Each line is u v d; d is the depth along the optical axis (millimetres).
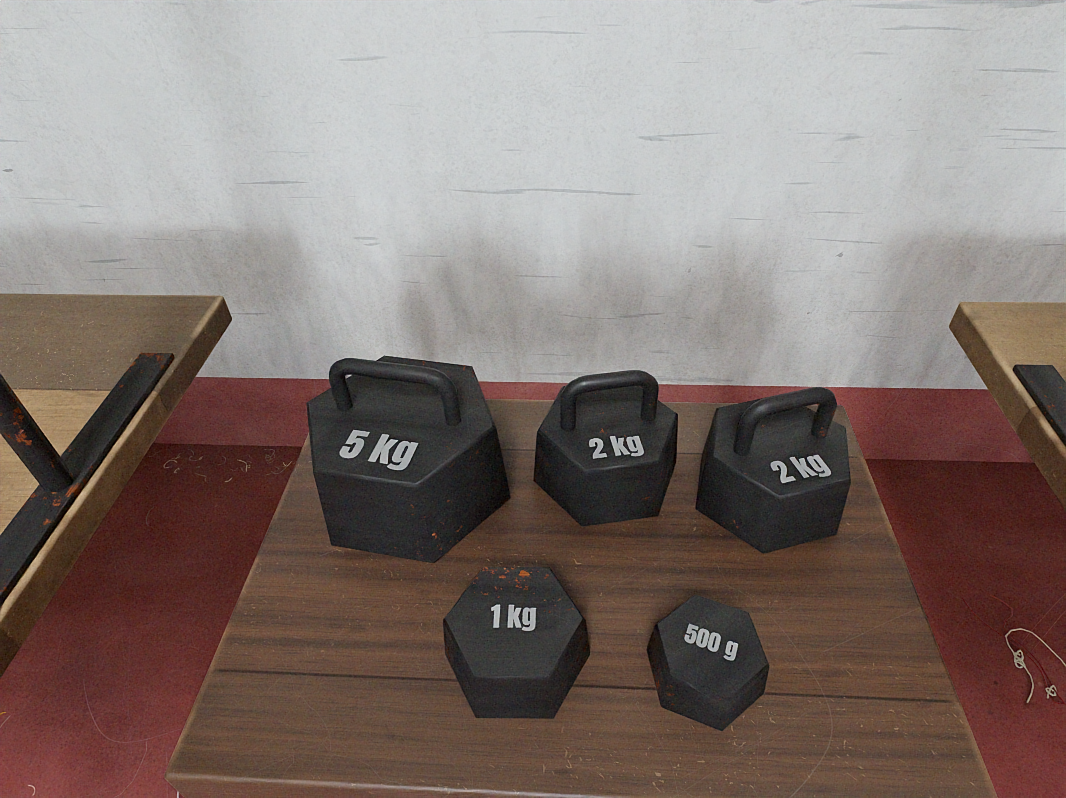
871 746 341
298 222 699
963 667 676
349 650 386
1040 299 710
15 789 618
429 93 606
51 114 638
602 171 645
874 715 352
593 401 458
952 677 669
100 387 467
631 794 328
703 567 419
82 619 742
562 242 697
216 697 369
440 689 368
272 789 341
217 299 543
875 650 377
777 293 723
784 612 396
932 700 357
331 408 434
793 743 343
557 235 692
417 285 742
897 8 542
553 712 350
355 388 447
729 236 682
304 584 419
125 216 706
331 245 715
